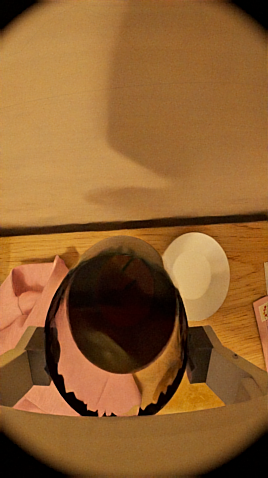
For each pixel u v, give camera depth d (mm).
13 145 88
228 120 81
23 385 74
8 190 146
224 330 286
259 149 106
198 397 248
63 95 63
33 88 58
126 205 221
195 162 122
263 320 284
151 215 291
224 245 298
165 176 143
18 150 93
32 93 60
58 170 121
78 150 100
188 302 278
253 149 106
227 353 77
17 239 291
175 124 84
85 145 96
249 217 372
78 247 293
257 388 59
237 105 71
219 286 275
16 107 65
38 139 86
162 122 82
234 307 289
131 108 73
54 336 89
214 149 107
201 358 82
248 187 179
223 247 297
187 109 74
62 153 101
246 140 97
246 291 292
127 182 150
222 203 240
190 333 90
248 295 292
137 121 81
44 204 195
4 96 59
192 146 103
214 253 279
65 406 241
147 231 297
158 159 116
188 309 271
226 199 221
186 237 276
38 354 76
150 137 93
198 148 105
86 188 158
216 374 79
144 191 175
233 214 327
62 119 75
